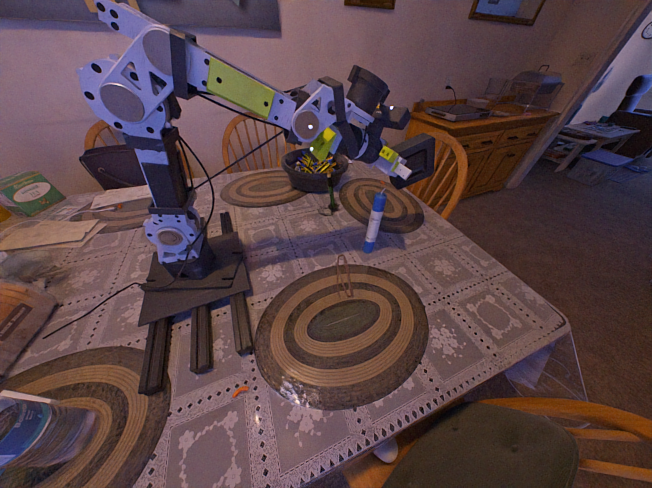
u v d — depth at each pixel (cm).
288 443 32.2
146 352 38.2
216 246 57.8
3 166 97.5
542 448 33.3
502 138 176.5
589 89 179.0
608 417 32.4
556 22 175.0
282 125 32.0
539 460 31.9
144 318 42.3
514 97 208.2
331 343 43.0
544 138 207.6
